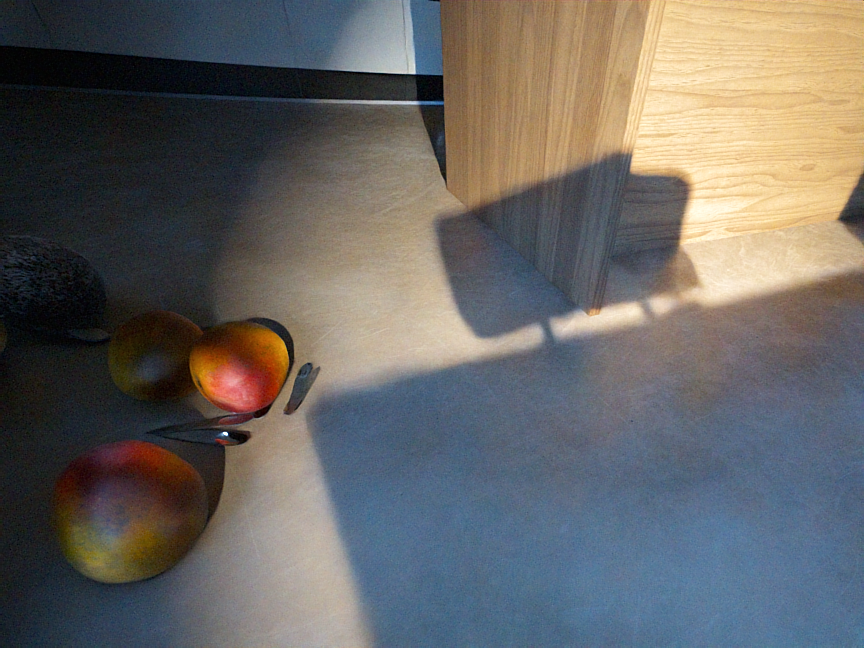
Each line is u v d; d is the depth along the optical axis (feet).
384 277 3.512
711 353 3.184
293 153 5.419
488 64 3.619
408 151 5.937
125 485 1.535
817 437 2.655
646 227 4.196
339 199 4.550
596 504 2.160
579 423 2.547
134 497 1.543
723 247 4.604
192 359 2.147
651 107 3.472
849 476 2.451
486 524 2.025
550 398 2.675
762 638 1.773
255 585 1.733
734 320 3.552
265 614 1.661
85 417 2.243
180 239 3.629
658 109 3.511
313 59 6.835
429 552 1.901
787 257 4.576
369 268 3.593
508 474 2.239
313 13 6.550
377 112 7.269
